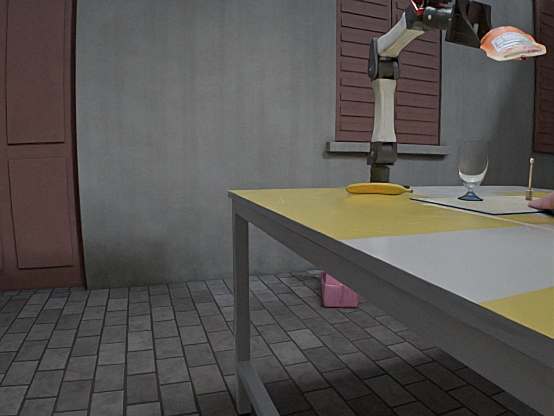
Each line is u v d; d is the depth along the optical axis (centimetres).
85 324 193.8
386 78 119.4
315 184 286.4
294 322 203.5
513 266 37.3
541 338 22.4
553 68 348.8
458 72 314.5
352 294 219.8
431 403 131.7
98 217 240.4
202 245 265.9
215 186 262.4
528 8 333.3
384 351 171.4
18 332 179.4
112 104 232.3
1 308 207.4
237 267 116.3
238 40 251.3
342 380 148.9
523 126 350.7
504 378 26.3
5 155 222.9
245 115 261.3
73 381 142.0
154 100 240.4
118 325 195.2
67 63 226.7
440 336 33.2
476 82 322.7
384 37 112.7
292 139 275.1
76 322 195.7
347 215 69.9
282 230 73.4
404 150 300.6
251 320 205.9
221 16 245.0
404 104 302.5
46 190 233.6
